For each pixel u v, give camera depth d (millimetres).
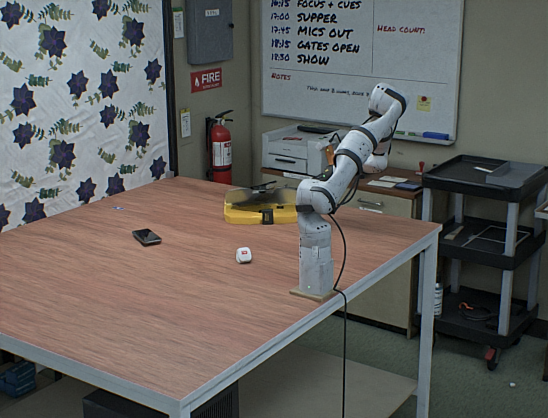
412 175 4170
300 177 4206
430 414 3428
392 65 4185
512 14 3778
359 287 2547
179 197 3378
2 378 3375
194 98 4369
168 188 3508
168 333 2174
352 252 2747
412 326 4085
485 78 3928
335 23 4318
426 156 4214
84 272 2594
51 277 2556
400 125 4243
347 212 3166
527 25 3751
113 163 3389
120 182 3442
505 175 3761
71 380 3263
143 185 3556
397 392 3155
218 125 4434
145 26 3415
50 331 2192
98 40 3211
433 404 3503
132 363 2017
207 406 2580
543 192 3810
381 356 3920
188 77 4302
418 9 4028
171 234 2936
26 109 2976
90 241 2872
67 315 2287
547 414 3420
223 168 4461
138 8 3364
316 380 3248
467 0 3886
